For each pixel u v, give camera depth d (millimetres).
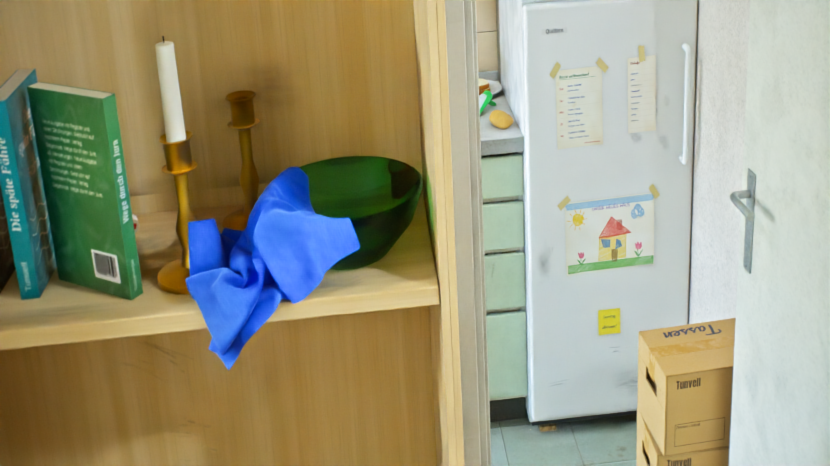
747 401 2535
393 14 1313
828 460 2120
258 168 1359
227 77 1320
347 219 1103
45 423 1443
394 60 1331
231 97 1263
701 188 3277
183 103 1325
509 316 3518
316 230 1103
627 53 3204
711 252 3220
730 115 2969
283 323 1427
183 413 1455
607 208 3349
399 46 1326
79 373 1425
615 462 3465
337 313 1127
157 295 1153
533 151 3274
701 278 3338
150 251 1256
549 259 3389
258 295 1110
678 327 2877
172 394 1445
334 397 1467
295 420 1473
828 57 1988
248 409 1462
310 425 1477
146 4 1285
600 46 3191
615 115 3261
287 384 1455
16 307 1149
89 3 1279
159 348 1423
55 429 1447
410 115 1354
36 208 1175
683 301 3473
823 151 2038
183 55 1307
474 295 1448
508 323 3526
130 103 1320
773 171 2280
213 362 1436
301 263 1121
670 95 3256
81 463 1466
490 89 3740
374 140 1360
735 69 2904
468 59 1359
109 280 1151
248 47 1311
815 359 2144
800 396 2230
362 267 1180
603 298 3446
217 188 1362
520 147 3323
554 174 3303
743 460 2592
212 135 1341
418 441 1499
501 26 3678
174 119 1122
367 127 1354
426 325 1445
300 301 1119
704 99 3190
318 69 1326
